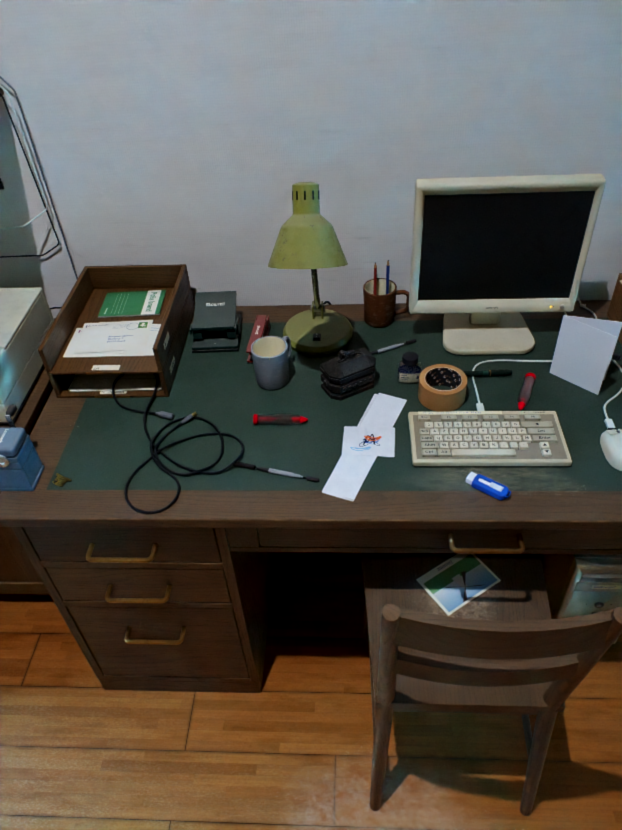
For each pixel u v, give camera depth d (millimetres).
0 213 1623
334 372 1414
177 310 1565
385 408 1428
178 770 1625
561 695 1186
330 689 1753
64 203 1598
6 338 1475
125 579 1419
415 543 1294
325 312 1660
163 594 1452
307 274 1699
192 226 1623
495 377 1486
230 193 1562
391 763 1613
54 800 1590
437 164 1494
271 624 1899
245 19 1317
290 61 1364
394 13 1298
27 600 1996
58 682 1804
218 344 1600
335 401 1454
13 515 1263
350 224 1601
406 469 1299
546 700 1242
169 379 1495
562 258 1436
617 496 1226
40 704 1762
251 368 1552
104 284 1690
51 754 1667
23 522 1264
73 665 1837
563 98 1389
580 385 1447
